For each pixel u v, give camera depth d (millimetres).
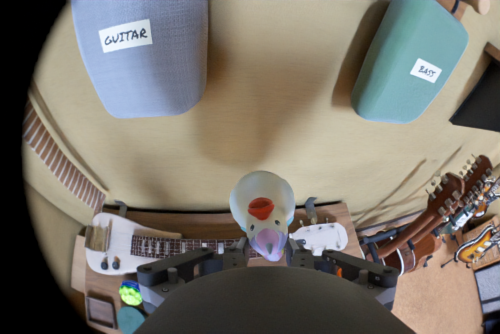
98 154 252
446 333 735
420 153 482
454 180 393
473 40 190
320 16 171
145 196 406
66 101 147
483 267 1065
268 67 215
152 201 433
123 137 242
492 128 254
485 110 268
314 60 217
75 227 494
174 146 288
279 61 211
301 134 325
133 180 341
